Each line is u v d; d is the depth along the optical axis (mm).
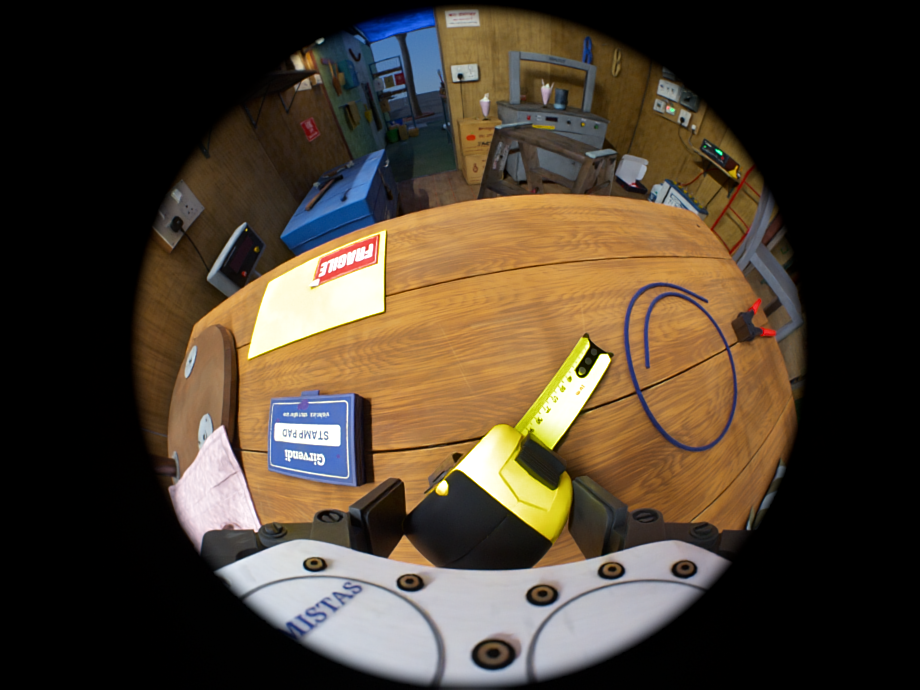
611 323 182
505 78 970
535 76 930
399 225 265
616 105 1053
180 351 250
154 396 144
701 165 788
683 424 135
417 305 207
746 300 175
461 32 526
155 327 163
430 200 1633
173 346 226
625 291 195
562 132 1122
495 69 885
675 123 751
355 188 725
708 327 168
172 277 209
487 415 162
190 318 290
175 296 229
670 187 1160
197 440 139
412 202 1652
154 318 158
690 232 239
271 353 204
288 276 253
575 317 188
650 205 267
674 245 223
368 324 204
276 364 197
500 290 205
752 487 77
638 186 1669
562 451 145
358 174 807
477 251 229
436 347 187
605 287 199
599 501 59
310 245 770
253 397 183
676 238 230
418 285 217
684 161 944
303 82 482
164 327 195
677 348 164
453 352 184
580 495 74
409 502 138
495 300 201
